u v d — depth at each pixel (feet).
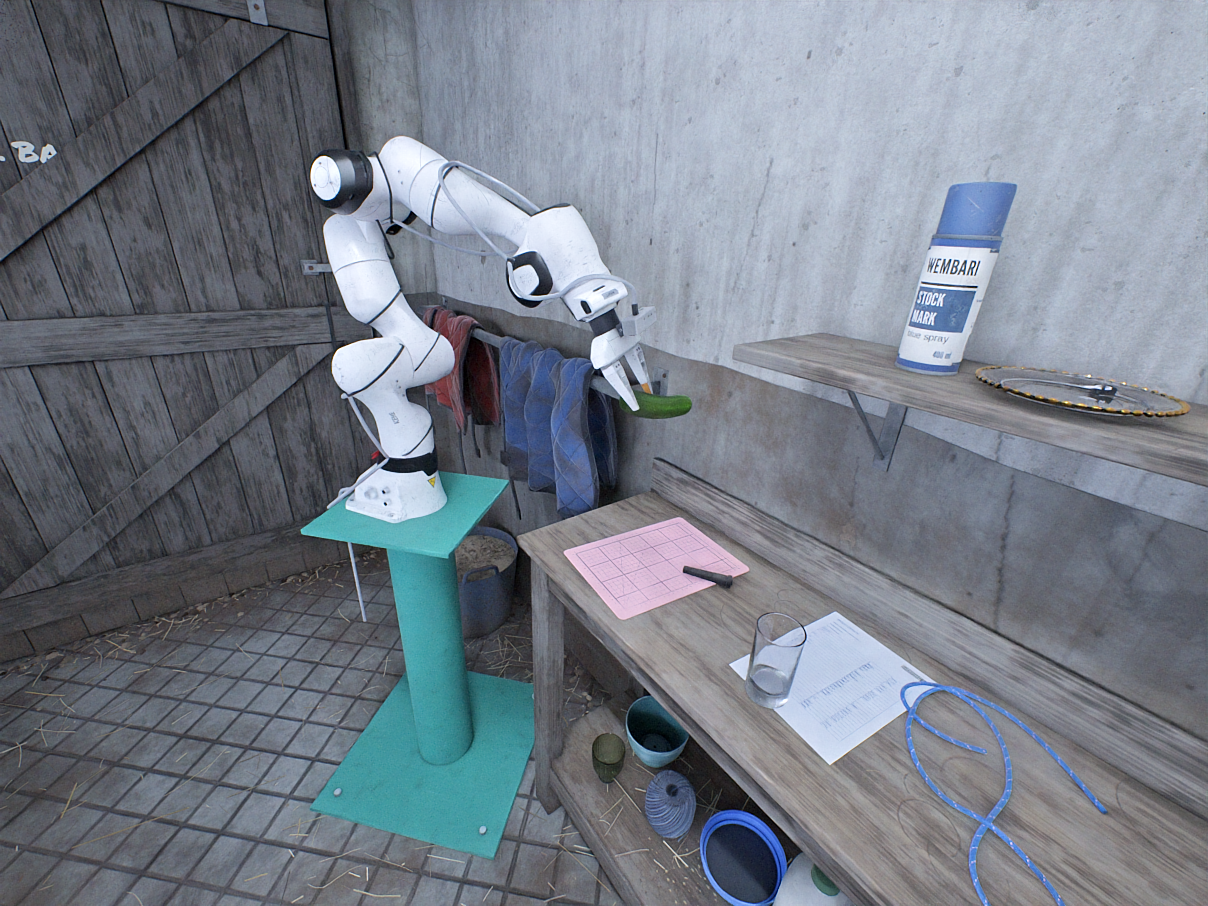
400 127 6.223
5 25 4.173
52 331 4.904
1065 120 1.833
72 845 4.100
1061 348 1.978
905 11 2.139
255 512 6.641
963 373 1.975
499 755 4.903
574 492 4.258
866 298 2.522
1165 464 1.305
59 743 4.874
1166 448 1.302
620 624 2.712
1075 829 1.845
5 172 4.440
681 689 2.341
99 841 4.133
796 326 2.859
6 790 4.464
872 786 1.960
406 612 4.030
